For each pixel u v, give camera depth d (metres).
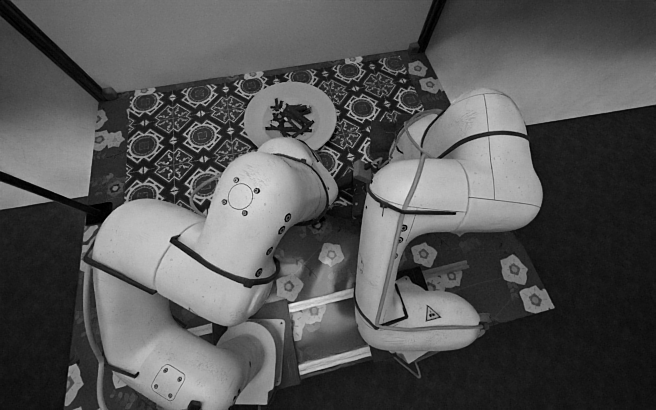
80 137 1.132
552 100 1.614
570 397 1.256
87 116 1.036
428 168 0.241
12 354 1.265
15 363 1.251
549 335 1.354
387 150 0.766
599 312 1.402
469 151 0.261
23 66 0.813
